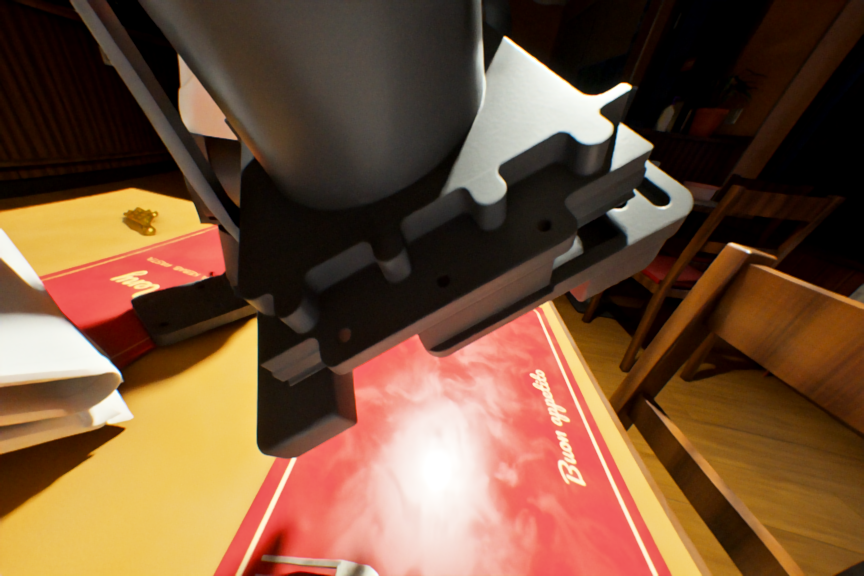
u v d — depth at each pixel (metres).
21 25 1.966
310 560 0.153
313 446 0.071
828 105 2.031
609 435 0.263
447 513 0.185
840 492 1.271
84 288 0.297
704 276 0.389
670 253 1.928
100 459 0.188
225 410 0.222
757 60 2.259
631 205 0.061
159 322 0.260
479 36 0.055
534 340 0.350
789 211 1.244
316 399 0.067
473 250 0.052
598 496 0.212
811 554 1.050
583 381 0.315
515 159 0.053
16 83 1.958
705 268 1.902
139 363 0.244
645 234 0.058
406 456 0.209
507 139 0.055
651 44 3.338
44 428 0.165
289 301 0.051
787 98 2.064
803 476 1.293
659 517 0.215
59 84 2.124
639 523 0.203
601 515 0.202
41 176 2.084
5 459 0.185
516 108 0.059
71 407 0.173
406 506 0.184
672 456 0.392
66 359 0.166
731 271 0.362
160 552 0.158
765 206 1.234
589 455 0.237
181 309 0.277
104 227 0.402
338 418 0.065
